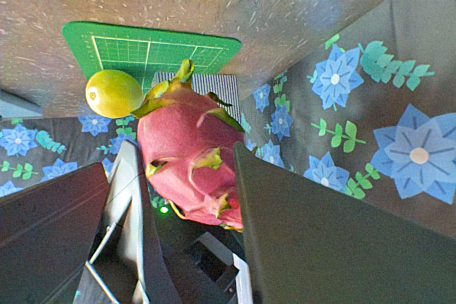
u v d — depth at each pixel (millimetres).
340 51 243
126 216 138
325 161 282
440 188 167
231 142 128
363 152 228
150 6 168
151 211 132
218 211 113
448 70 156
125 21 183
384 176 209
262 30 220
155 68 280
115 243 143
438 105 163
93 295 513
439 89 162
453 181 160
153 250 126
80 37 195
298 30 227
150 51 234
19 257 58
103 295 518
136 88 267
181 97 140
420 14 169
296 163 343
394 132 196
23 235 60
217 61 279
